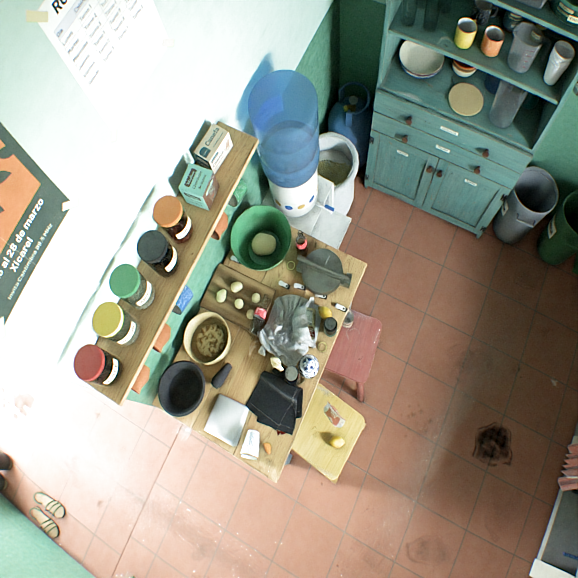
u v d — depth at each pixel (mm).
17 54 739
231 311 1898
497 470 2331
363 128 2568
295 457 2428
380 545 2273
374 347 2115
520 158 1964
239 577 2276
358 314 2168
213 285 1938
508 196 2430
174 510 2395
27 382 2662
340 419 2033
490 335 2539
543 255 2609
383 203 2827
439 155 2230
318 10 1986
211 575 2288
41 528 2401
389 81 2066
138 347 1313
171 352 1864
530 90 1667
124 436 2528
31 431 2572
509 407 2419
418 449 2393
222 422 1764
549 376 2447
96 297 1257
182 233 1341
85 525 2398
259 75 1693
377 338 2127
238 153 1481
